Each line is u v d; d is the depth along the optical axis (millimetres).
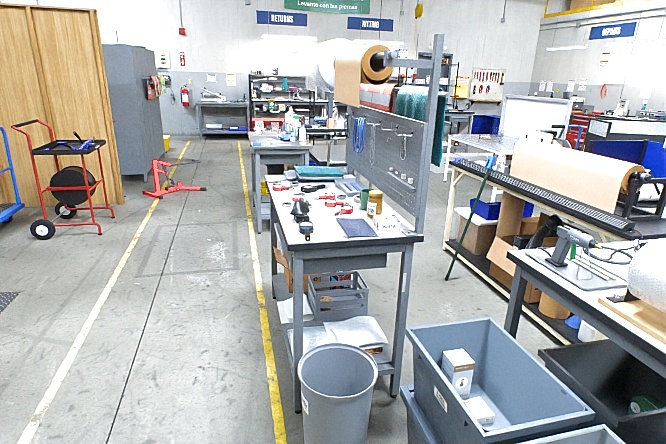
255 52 9888
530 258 1636
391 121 1992
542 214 3172
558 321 2651
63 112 4533
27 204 4748
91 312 2776
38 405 2007
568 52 10484
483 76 11446
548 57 11147
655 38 8338
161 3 9113
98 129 4669
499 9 10954
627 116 8366
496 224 3486
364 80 1745
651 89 8469
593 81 9808
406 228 1884
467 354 1663
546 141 3250
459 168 3587
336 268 1891
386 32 10458
